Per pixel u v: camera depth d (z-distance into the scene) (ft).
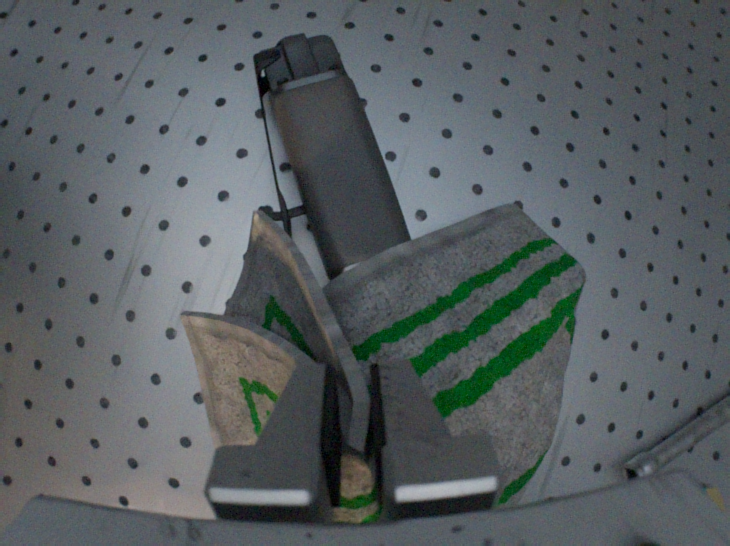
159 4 0.767
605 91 0.803
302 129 0.604
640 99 0.809
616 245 0.752
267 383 0.526
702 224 0.778
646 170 0.783
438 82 0.773
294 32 0.770
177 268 0.695
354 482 0.326
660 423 0.709
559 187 0.759
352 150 0.604
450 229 0.633
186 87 0.741
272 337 0.466
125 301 0.682
